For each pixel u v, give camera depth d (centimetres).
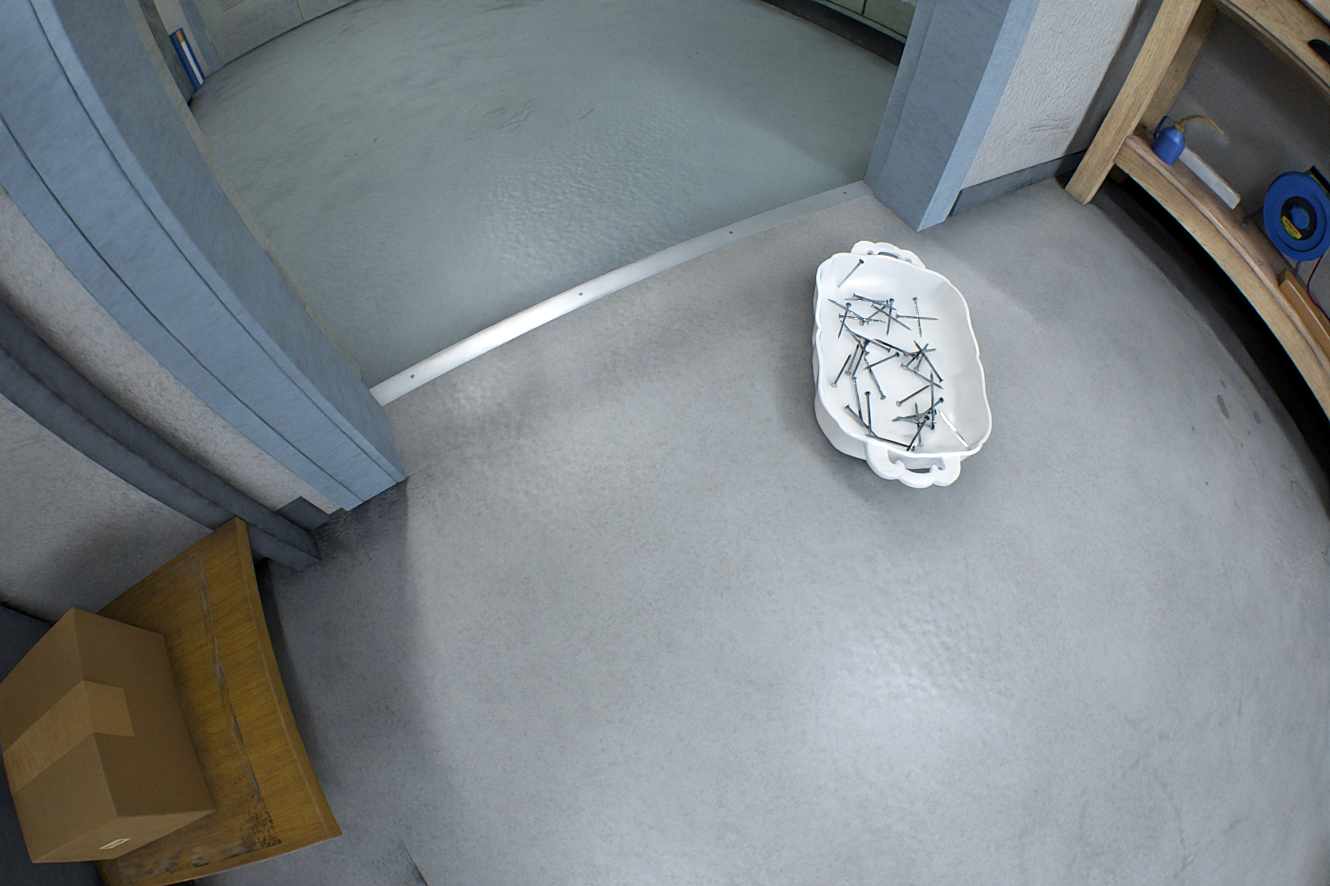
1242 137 70.0
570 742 49.0
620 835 44.1
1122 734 45.7
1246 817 32.4
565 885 40.8
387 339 74.7
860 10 129.1
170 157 22.7
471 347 73.5
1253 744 39.1
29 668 18.5
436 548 59.1
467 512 61.5
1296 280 62.7
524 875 41.0
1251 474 64.9
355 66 139.3
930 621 55.6
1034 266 87.8
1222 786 37.2
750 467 65.4
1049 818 41.7
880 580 58.3
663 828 44.6
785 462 65.8
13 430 20.0
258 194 99.4
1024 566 58.6
